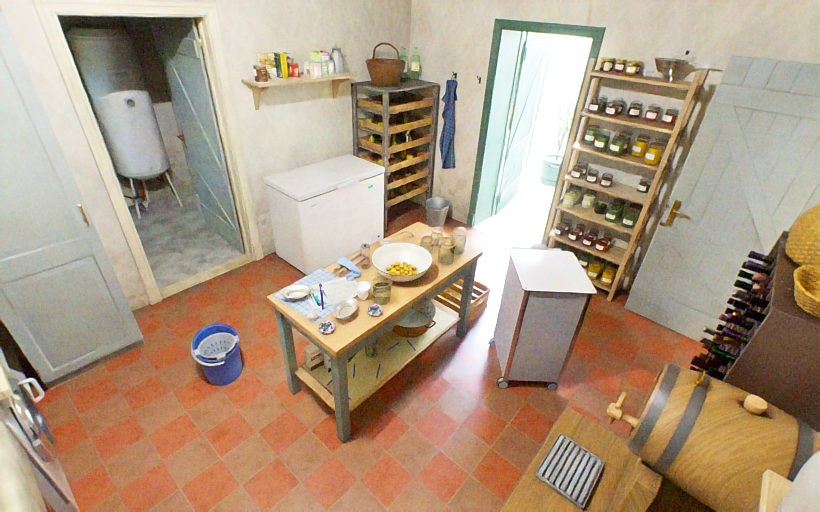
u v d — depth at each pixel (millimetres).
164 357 2821
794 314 1238
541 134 8434
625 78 2914
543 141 7992
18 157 1996
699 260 3029
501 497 2142
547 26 3366
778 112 2427
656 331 3346
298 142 3769
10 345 2652
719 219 2846
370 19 3853
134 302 3185
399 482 2179
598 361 3020
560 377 2685
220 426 2399
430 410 2575
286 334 2339
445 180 4759
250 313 3255
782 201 2576
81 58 3604
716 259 2935
